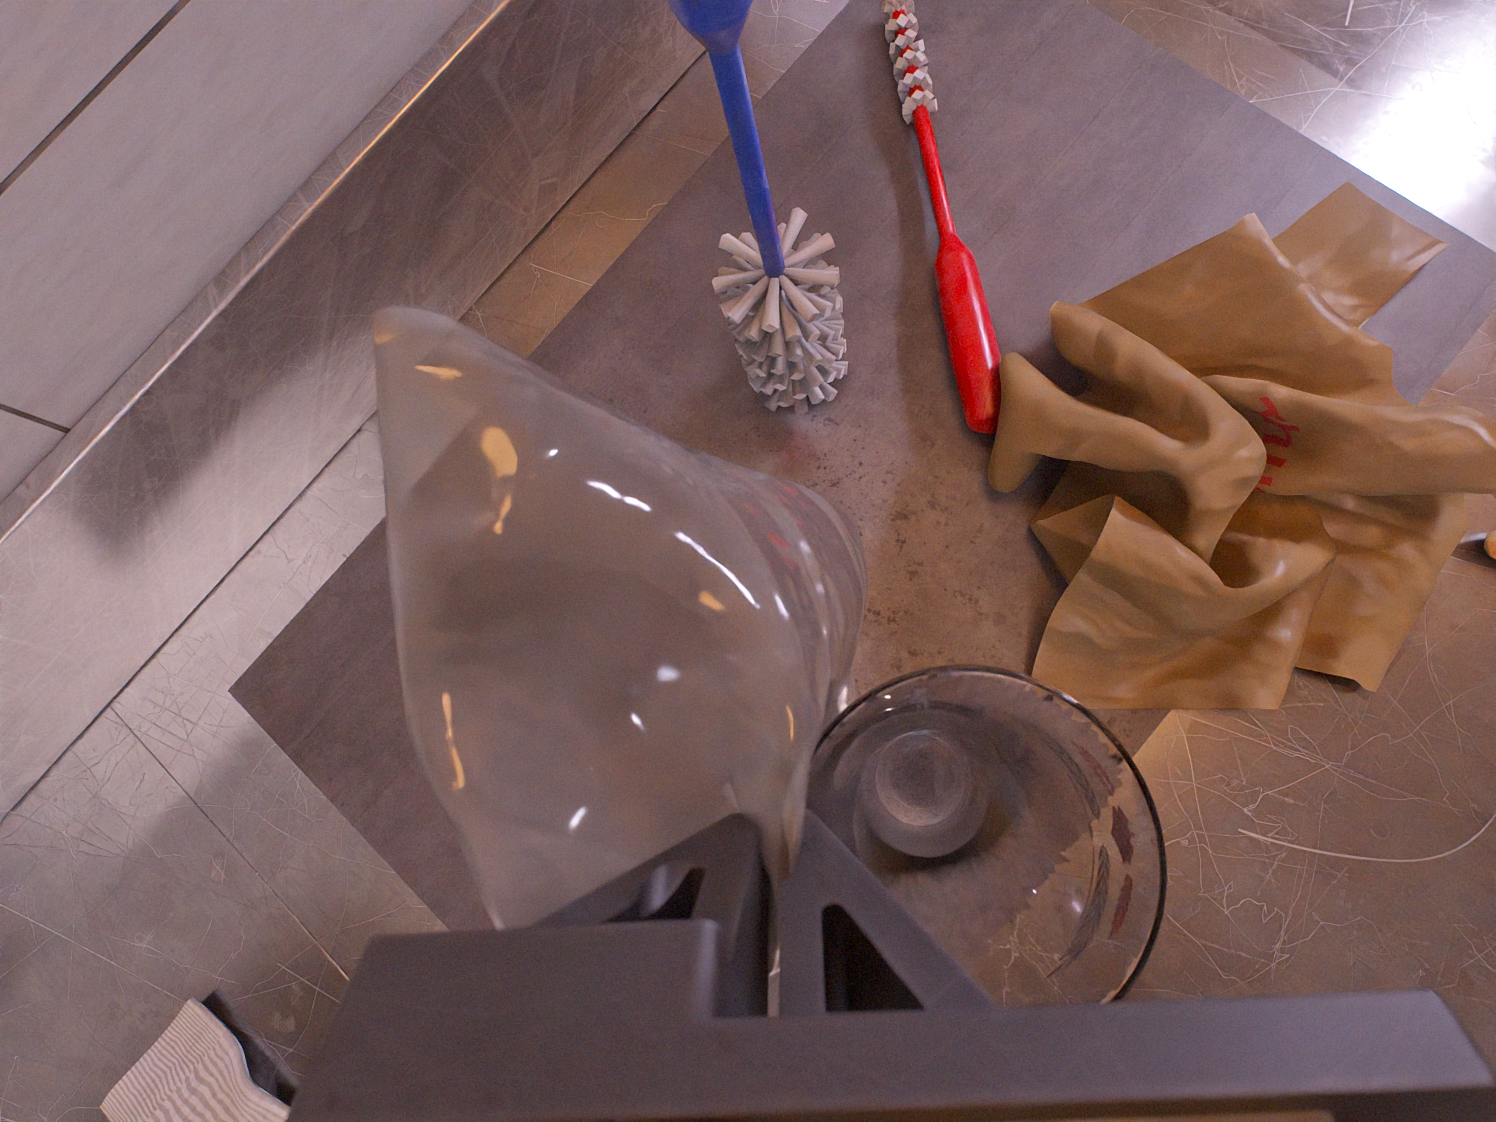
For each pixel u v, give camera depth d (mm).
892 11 480
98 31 285
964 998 93
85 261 329
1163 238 451
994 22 486
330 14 340
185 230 351
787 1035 65
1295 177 449
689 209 486
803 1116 61
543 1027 67
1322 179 447
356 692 456
